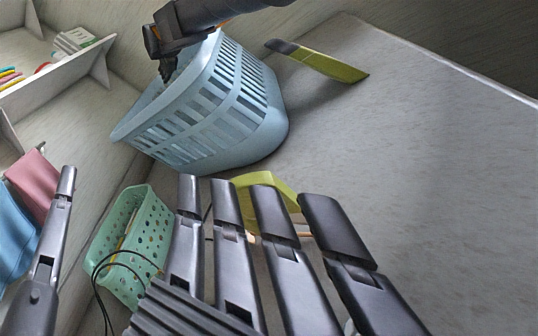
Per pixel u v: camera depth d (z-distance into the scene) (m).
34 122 0.692
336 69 0.295
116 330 0.305
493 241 0.126
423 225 0.152
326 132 0.269
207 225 0.313
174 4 0.330
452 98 0.192
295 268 0.076
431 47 0.412
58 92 0.799
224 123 0.495
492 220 0.132
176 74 0.815
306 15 0.501
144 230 0.343
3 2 0.891
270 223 0.093
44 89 0.642
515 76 0.371
